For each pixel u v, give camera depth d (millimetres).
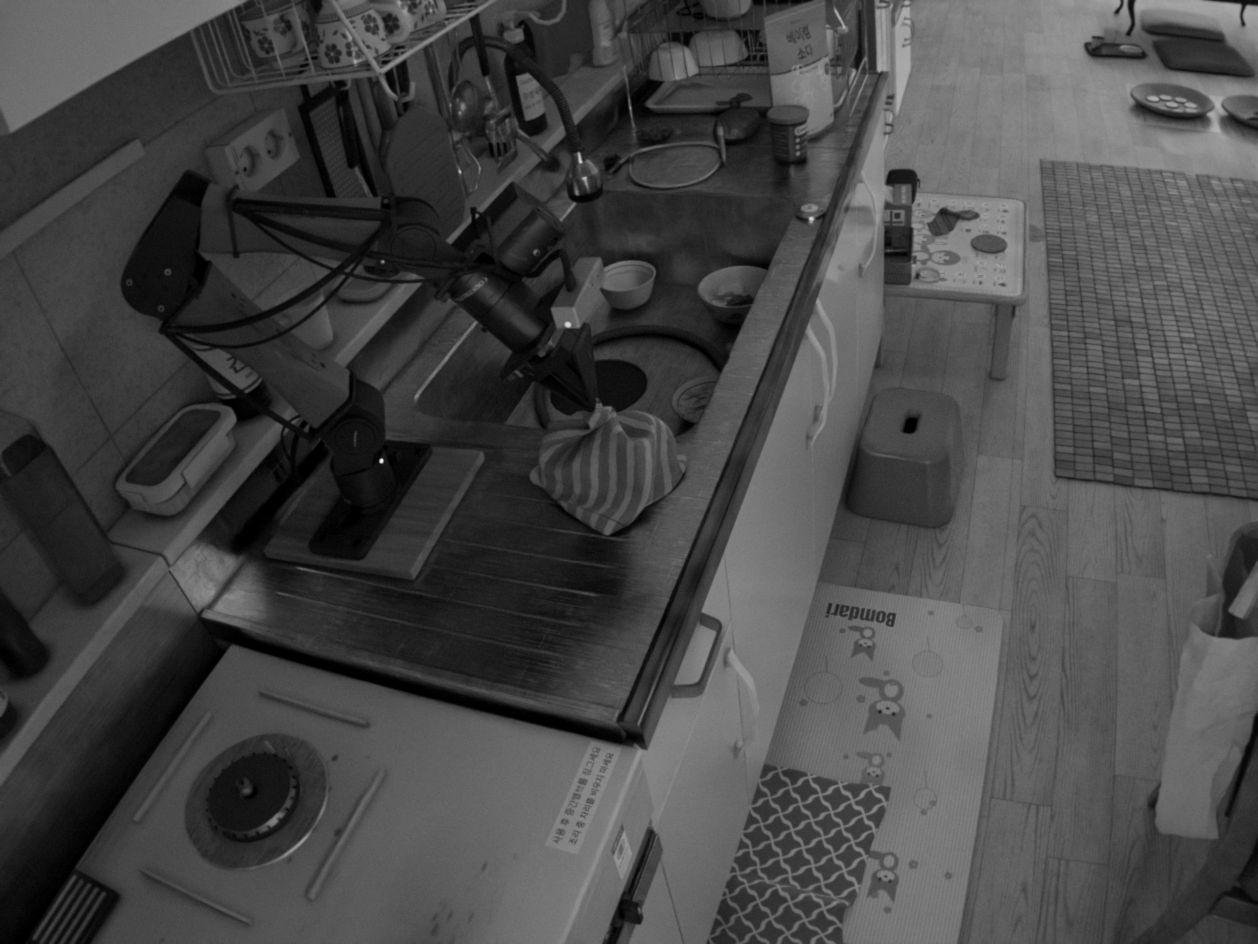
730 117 1756
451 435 1189
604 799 797
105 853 808
